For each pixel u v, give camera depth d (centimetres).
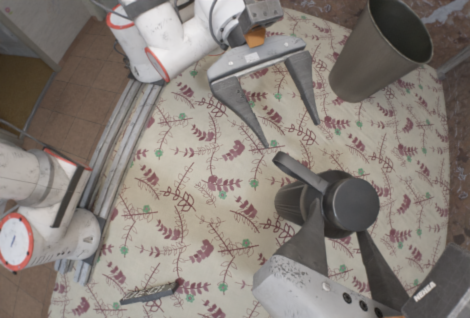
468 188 51.7
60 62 169.9
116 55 177.8
